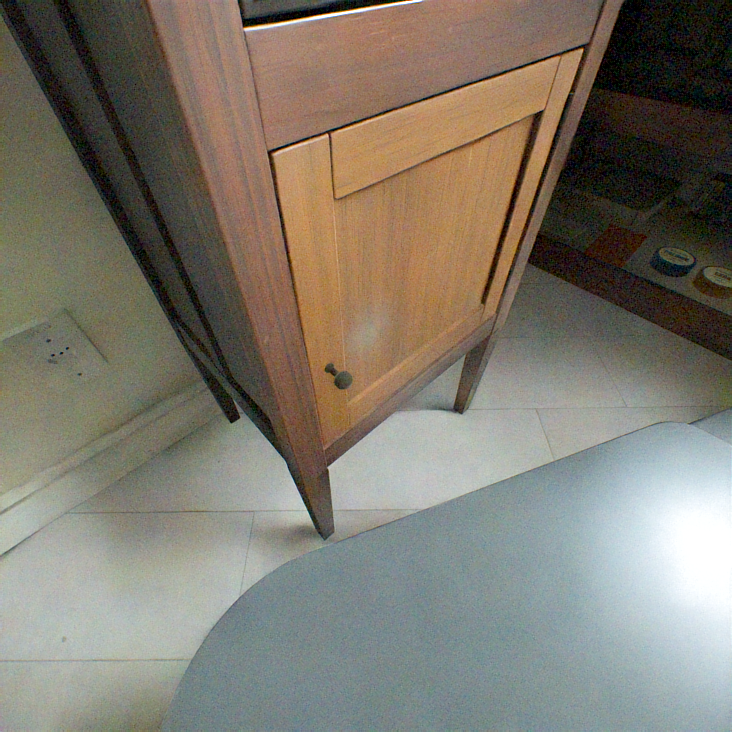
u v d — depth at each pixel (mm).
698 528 255
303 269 257
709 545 248
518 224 451
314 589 236
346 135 221
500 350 922
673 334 945
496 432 777
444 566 243
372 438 774
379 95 218
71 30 227
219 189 184
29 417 561
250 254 217
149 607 591
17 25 313
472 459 740
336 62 190
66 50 248
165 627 574
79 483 670
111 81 235
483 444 760
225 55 155
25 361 504
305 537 653
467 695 203
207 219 203
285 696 204
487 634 220
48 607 593
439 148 282
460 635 220
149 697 522
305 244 246
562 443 758
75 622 580
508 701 201
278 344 276
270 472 731
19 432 563
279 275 240
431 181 308
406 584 237
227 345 403
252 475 728
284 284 247
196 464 744
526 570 241
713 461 285
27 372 524
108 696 524
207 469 737
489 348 649
